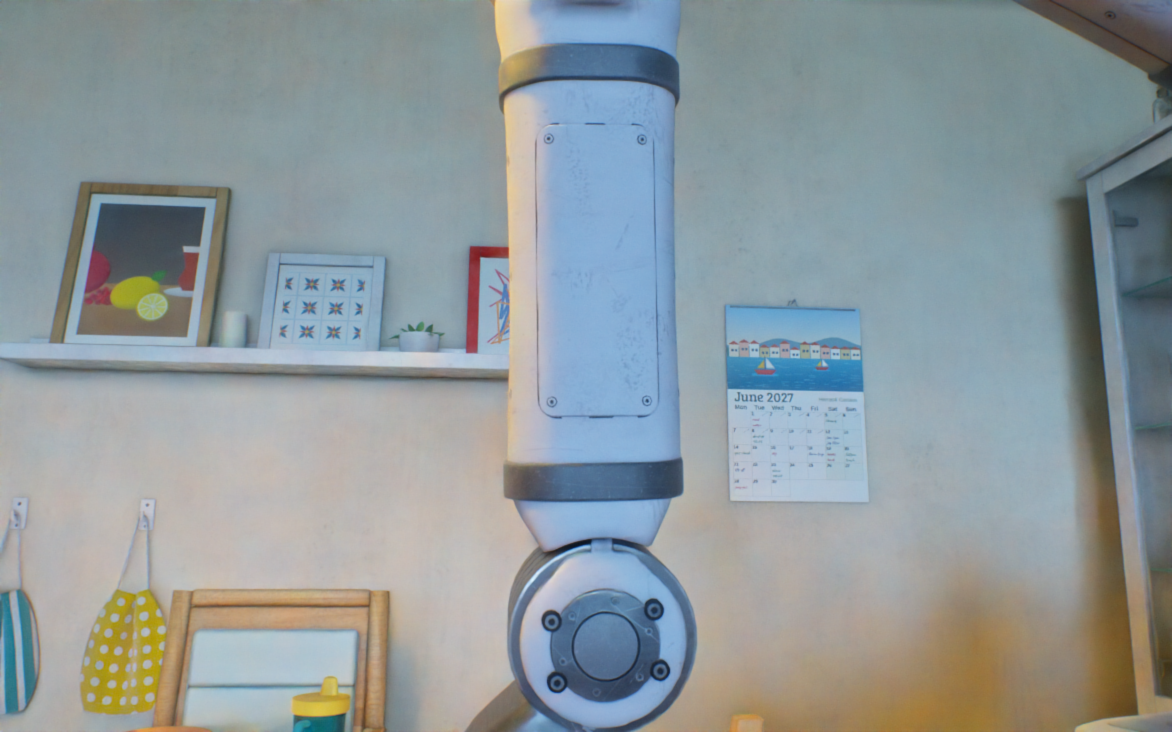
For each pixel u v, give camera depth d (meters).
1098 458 2.060
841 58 2.185
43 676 1.782
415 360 1.840
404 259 1.998
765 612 1.930
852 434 2.013
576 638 0.364
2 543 1.799
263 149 2.014
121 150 1.985
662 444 0.387
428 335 1.875
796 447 1.996
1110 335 1.909
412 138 2.050
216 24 2.057
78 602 1.812
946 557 1.987
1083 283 2.135
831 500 1.982
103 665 1.748
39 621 1.799
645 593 0.371
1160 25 0.373
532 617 0.369
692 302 2.040
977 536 2.002
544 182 0.390
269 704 1.538
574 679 0.363
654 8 0.398
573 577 0.370
